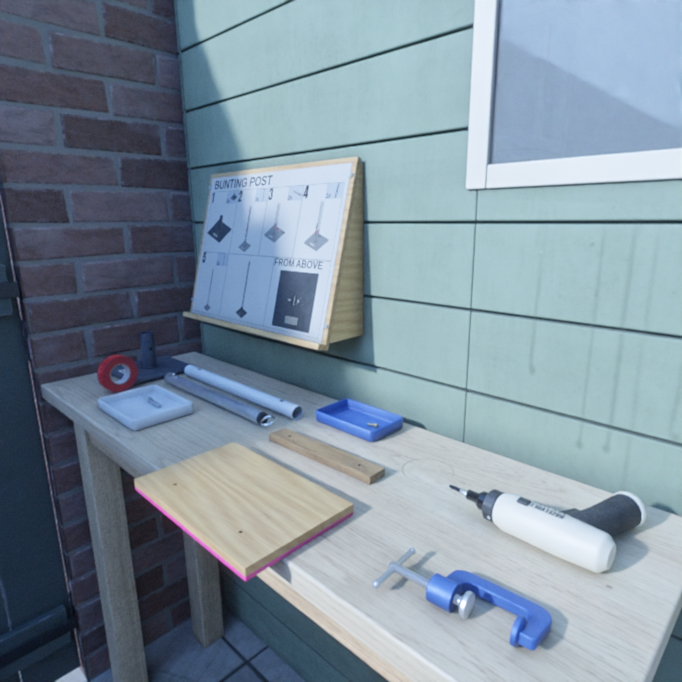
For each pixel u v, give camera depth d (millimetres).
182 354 1264
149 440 773
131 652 1189
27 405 1070
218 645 1363
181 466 660
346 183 816
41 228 1016
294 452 729
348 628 446
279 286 912
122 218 1127
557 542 483
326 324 821
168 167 1184
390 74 750
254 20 936
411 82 728
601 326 617
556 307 641
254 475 635
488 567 486
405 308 812
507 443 727
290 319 885
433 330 782
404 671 403
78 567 1187
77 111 1030
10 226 978
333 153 859
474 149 673
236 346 1186
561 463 675
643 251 562
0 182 970
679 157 518
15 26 932
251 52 958
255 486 609
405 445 748
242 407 852
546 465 691
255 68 958
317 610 561
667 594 449
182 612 1429
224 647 1356
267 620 1327
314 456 701
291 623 1244
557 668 377
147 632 1356
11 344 1029
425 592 455
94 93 1046
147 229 1172
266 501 576
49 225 1027
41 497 1121
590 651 392
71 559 1172
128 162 1116
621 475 623
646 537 529
